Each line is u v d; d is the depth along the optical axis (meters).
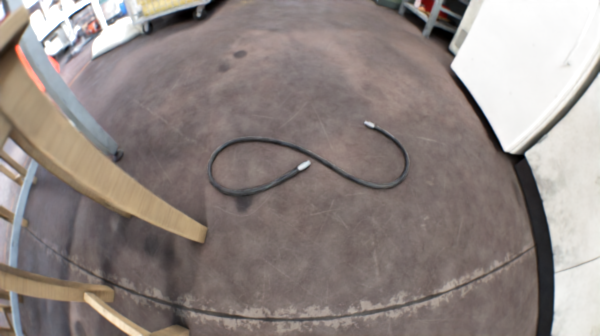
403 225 0.412
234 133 0.512
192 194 0.424
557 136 0.271
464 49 0.621
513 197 0.456
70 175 0.093
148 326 0.262
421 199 0.445
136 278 0.313
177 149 0.481
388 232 0.404
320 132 0.525
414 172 0.481
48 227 0.300
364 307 0.327
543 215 0.352
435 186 0.464
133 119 0.535
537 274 0.301
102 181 0.127
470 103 0.681
